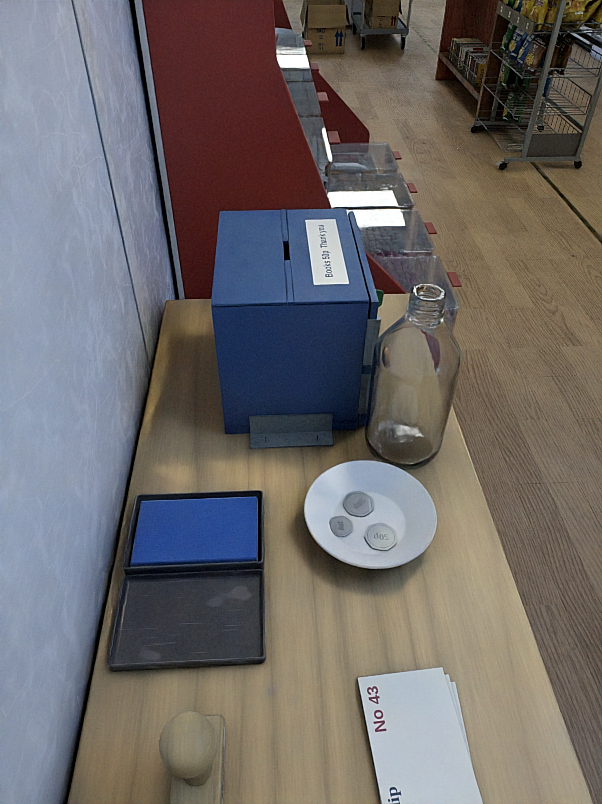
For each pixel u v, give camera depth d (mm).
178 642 433
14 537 317
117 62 577
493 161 3574
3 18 324
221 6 641
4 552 305
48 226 381
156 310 735
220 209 795
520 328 2331
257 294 497
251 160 753
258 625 442
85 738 389
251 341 514
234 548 478
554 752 384
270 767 377
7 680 304
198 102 704
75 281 431
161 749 322
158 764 378
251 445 577
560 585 1518
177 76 684
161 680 416
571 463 1820
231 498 515
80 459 429
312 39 5338
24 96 349
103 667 422
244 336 510
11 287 323
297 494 536
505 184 3330
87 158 470
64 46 423
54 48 403
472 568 481
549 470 1799
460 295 2501
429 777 369
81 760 379
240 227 585
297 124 727
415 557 461
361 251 557
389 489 524
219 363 529
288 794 366
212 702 405
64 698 382
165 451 573
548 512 1685
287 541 499
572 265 2685
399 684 410
